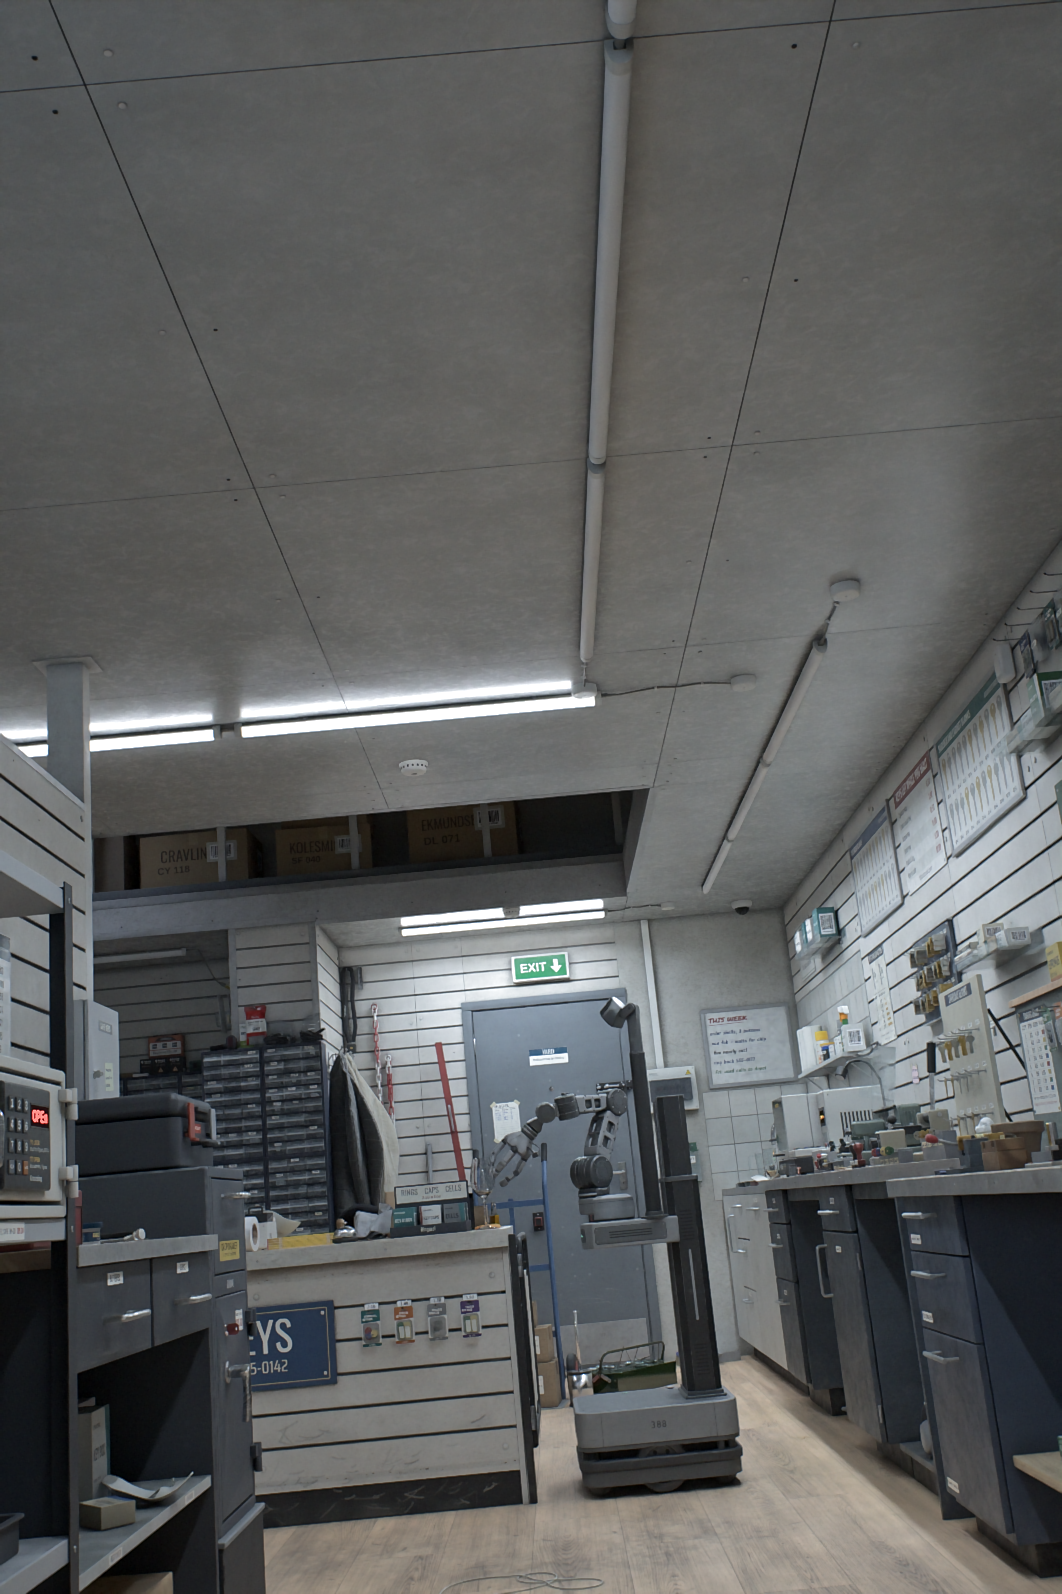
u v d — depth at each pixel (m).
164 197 2.337
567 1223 8.357
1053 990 3.761
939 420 3.260
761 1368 7.496
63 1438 2.089
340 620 4.033
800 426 3.230
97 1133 3.166
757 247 2.601
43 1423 2.116
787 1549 3.728
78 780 4.045
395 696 4.656
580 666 4.547
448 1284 4.785
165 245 2.450
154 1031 8.665
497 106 2.211
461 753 5.294
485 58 2.117
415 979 8.724
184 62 2.074
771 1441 5.326
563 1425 6.189
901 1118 5.300
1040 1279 3.407
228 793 5.509
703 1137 8.468
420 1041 8.630
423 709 4.768
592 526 3.517
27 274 2.490
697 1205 4.887
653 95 2.219
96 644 4.039
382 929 8.337
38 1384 2.130
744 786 6.079
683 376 2.989
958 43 2.173
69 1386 2.077
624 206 2.461
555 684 4.684
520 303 2.697
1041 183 2.502
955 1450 3.645
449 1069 8.586
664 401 3.076
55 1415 2.097
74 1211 2.167
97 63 2.061
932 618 4.425
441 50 2.095
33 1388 2.129
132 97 2.128
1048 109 2.327
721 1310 8.224
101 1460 2.698
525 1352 4.741
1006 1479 3.302
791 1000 8.664
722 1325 8.204
